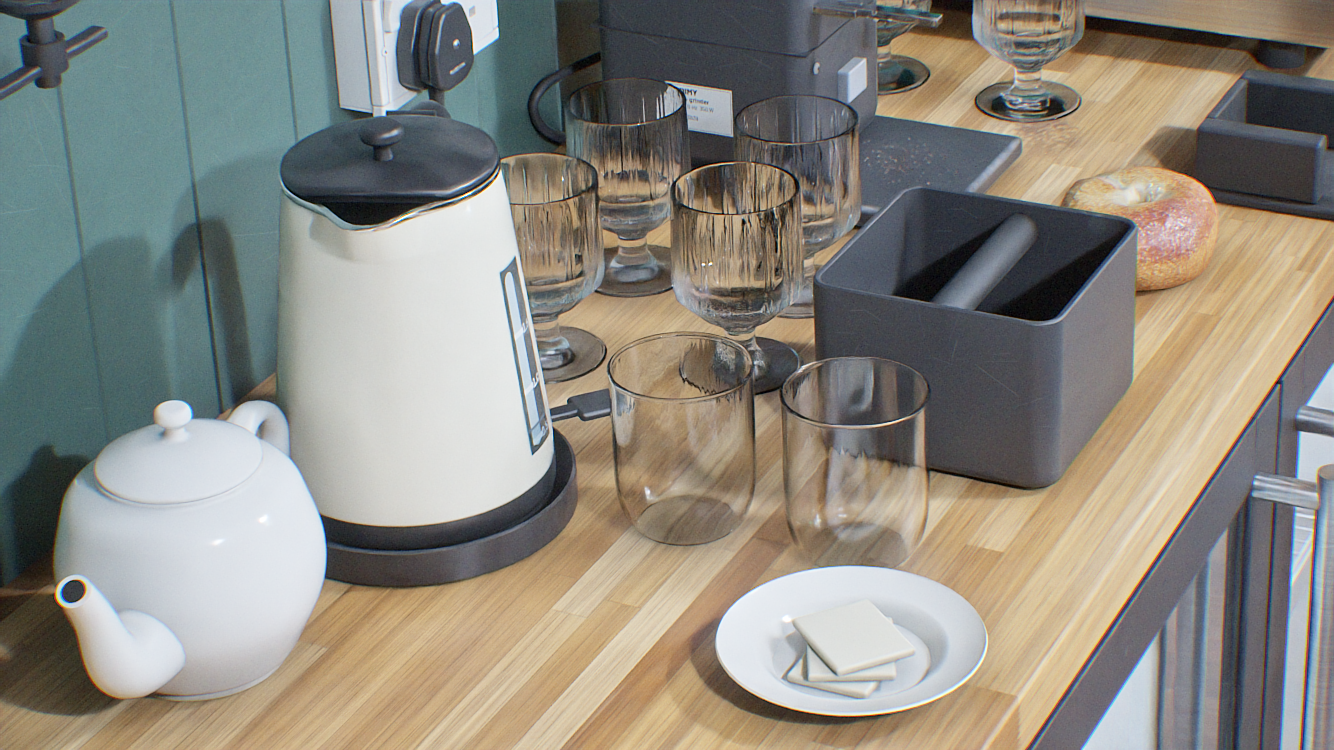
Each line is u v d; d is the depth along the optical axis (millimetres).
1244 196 2080
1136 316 1947
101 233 1740
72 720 1596
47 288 1703
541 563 1714
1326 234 2040
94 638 1510
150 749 1570
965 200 1861
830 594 1646
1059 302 1862
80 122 1704
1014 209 1848
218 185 1837
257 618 1569
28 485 1720
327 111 1931
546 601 1679
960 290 1762
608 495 1777
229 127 1836
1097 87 2276
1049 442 1739
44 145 1678
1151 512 1737
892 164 2116
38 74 1499
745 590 1680
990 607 1654
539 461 1728
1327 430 2021
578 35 2216
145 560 1548
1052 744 1660
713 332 1953
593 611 1668
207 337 1855
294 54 1886
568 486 1744
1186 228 1962
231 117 1836
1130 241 1798
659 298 1999
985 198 1854
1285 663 2128
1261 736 2105
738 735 1558
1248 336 1917
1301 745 2024
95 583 1562
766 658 1604
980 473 1763
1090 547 1704
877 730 1557
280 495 1581
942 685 1560
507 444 1700
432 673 1621
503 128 2140
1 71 1634
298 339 1678
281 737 1574
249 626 1569
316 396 1680
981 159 2117
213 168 1829
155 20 1750
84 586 1490
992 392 1736
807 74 2052
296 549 1583
